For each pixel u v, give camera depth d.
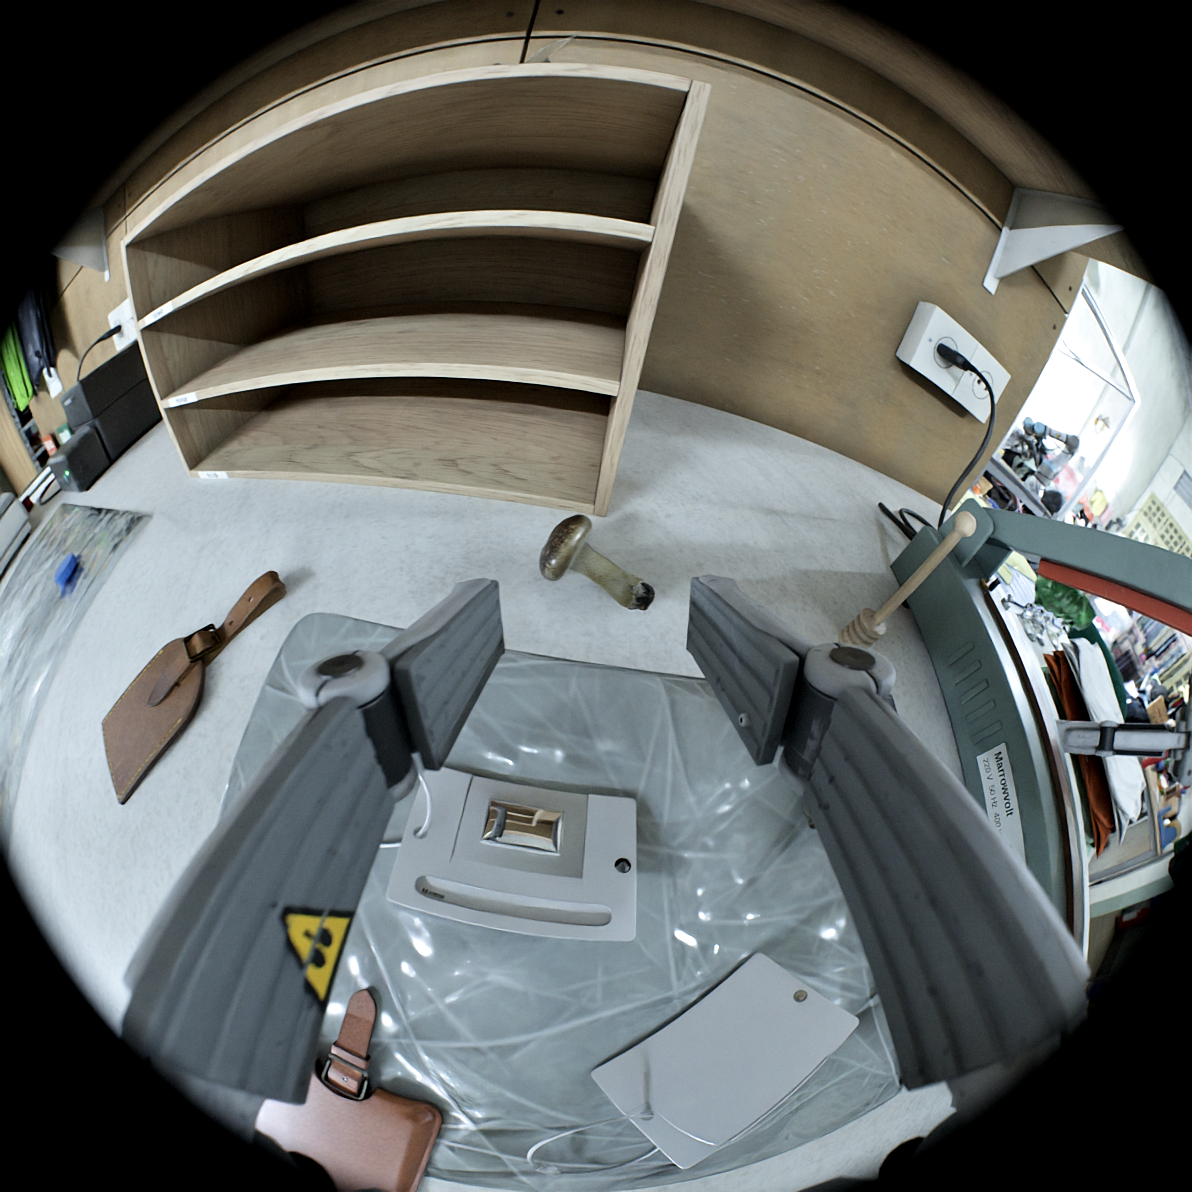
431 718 0.063
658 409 0.353
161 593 0.132
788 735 0.061
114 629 0.104
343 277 0.247
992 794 0.110
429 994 0.070
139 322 0.072
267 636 0.139
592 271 0.268
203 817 0.080
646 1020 0.074
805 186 0.170
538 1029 0.068
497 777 0.128
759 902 0.107
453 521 0.205
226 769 0.097
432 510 0.209
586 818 0.119
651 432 0.314
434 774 0.121
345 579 0.169
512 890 0.093
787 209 0.198
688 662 0.173
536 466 0.237
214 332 0.157
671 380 0.382
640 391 0.379
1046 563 0.116
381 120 0.053
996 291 0.159
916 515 0.344
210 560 0.156
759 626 0.071
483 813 0.113
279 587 0.148
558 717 0.147
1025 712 0.110
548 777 0.131
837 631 0.202
